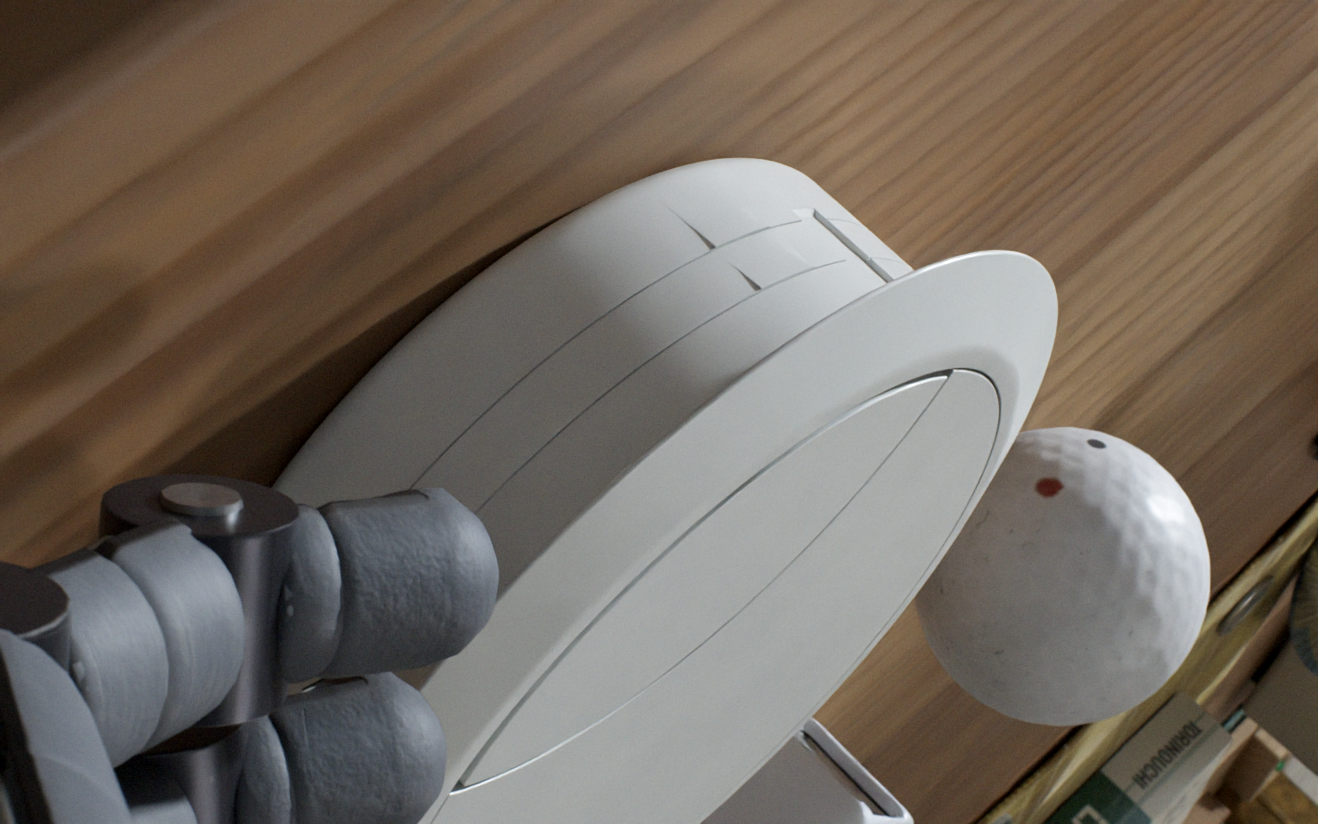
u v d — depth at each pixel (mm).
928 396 184
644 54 169
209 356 154
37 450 147
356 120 147
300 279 156
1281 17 281
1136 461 304
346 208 154
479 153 162
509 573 163
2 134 123
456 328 170
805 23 185
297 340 162
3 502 148
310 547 128
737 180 185
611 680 176
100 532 126
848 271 181
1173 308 347
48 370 141
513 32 154
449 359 169
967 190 241
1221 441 460
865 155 214
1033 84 233
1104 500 296
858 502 191
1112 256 301
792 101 194
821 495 182
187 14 128
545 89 162
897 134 216
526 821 186
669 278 173
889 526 203
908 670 390
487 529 164
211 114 135
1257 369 432
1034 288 192
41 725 93
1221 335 386
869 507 194
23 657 100
